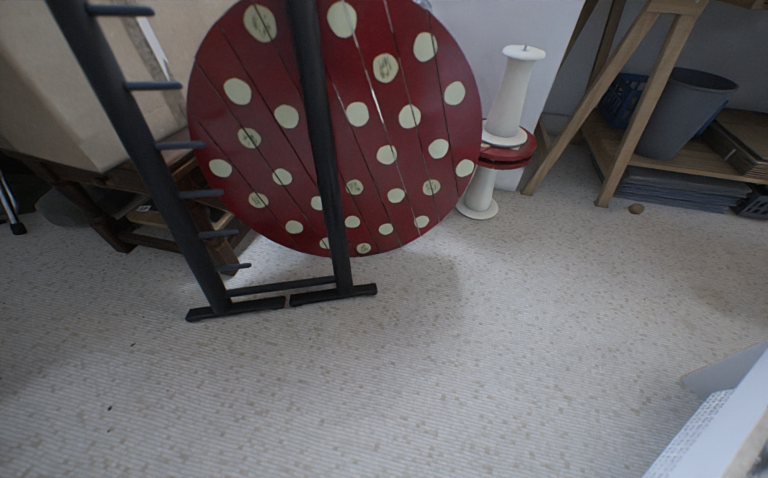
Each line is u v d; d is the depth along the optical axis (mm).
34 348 760
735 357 656
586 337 851
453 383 747
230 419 671
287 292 910
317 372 751
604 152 1248
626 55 891
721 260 1090
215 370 743
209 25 748
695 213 1280
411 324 855
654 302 947
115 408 676
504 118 922
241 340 799
